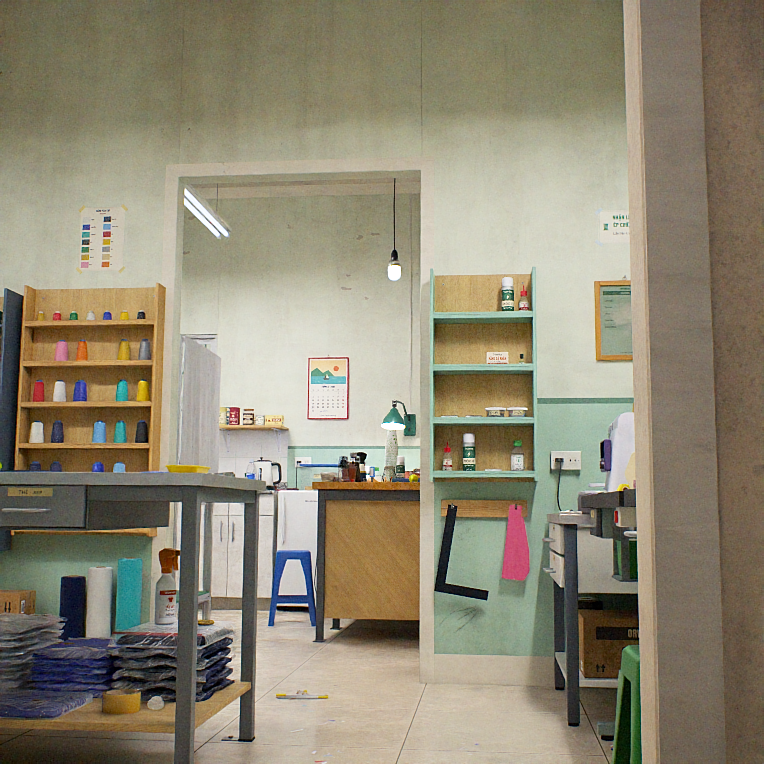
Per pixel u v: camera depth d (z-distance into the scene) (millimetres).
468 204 4374
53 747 2971
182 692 2464
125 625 4179
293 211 7810
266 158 4505
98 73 4649
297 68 4543
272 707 3606
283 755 2905
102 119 4618
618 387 4203
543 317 4275
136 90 4617
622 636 3393
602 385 4211
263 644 5275
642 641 984
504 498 4197
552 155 4360
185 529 2515
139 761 2819
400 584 5442
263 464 7250
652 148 967
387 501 5507
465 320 4227
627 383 4201
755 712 895
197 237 7871
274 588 6140
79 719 2519
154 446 4313
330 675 4311
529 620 4123
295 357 7660
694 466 925
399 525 5483
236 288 7782
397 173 4469
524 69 4424
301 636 5619
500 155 4386
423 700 3761
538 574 4142
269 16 4591
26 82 4685
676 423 931
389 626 6133
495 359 4188
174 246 4496
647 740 954
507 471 4072
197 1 4641
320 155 4478
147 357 4380
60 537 4388
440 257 4358
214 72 4586
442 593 4175
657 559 918
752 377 932
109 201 4562
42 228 4582
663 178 962
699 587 911
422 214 4388
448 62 4467
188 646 2477
